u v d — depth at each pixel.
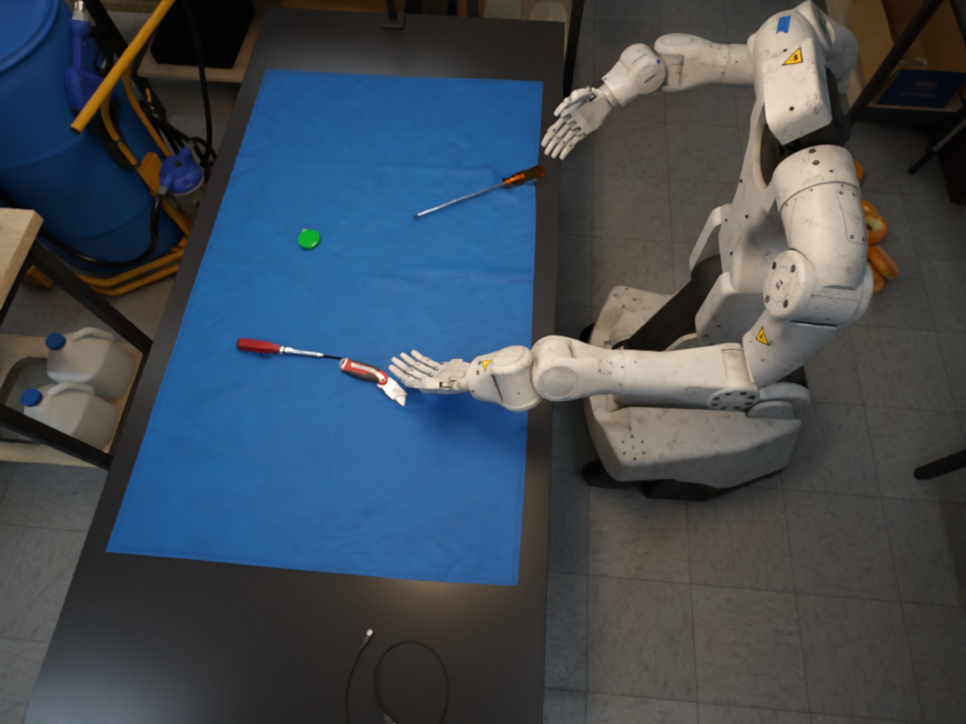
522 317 1.314
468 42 1.678
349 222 1.420
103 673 1.027
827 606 1.771
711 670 1.701
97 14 2.128
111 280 2.082
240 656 1.038
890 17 2.500
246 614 1.066
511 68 1.635
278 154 1.507
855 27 2.436
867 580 1.801
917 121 2.337
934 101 2.302
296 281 1.352
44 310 2.184
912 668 1.703
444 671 1.025
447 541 1.117
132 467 1.176
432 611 1.068
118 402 1.782
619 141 2.522
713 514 1.882
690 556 1.829
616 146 2.511
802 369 1.600
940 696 1.675
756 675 1.696
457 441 1.197
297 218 1.425
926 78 2.215
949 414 2.020
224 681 1.022
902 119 2.334
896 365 2.095
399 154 1.507
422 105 1.577
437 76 1.622
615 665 1.706
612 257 2.281
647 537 1.853
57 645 1.045
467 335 1.296
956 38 2.278
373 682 1.018
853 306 0.792
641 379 1.014
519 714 1.002
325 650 1.042
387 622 1.060
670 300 1.428
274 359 1.271
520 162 1.496
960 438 1.985
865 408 2.029
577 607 1.770
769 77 0.828
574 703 1.667
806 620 1.755
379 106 1.575
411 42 1.678
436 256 1.380
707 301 1.204
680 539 1.850
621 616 1.759
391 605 1.072
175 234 2.153
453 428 1.208
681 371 1.013
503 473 1.170
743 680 1.691
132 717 1.000
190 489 1.157
